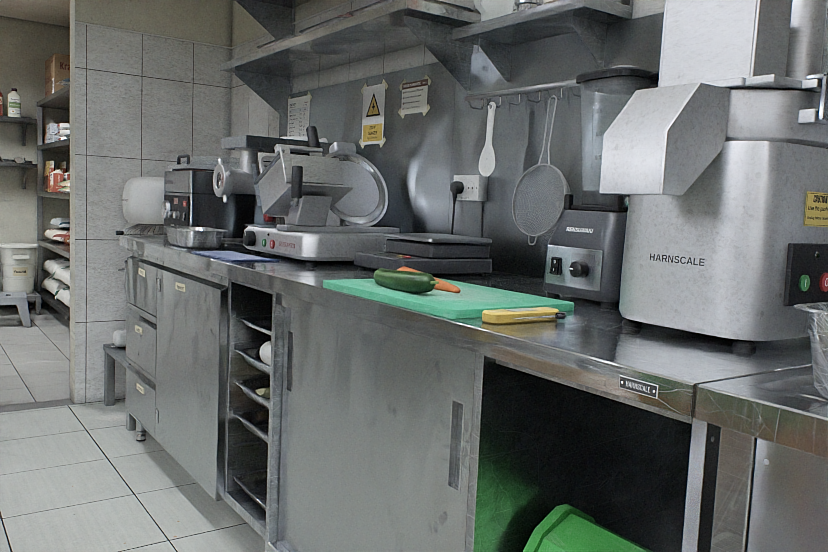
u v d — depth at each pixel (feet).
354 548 5.032
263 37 11.480
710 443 2.820
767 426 2.496
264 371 6.670
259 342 7.281
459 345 3.867
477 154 7.224
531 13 5.843
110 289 11.881
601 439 4.471
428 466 4.301
